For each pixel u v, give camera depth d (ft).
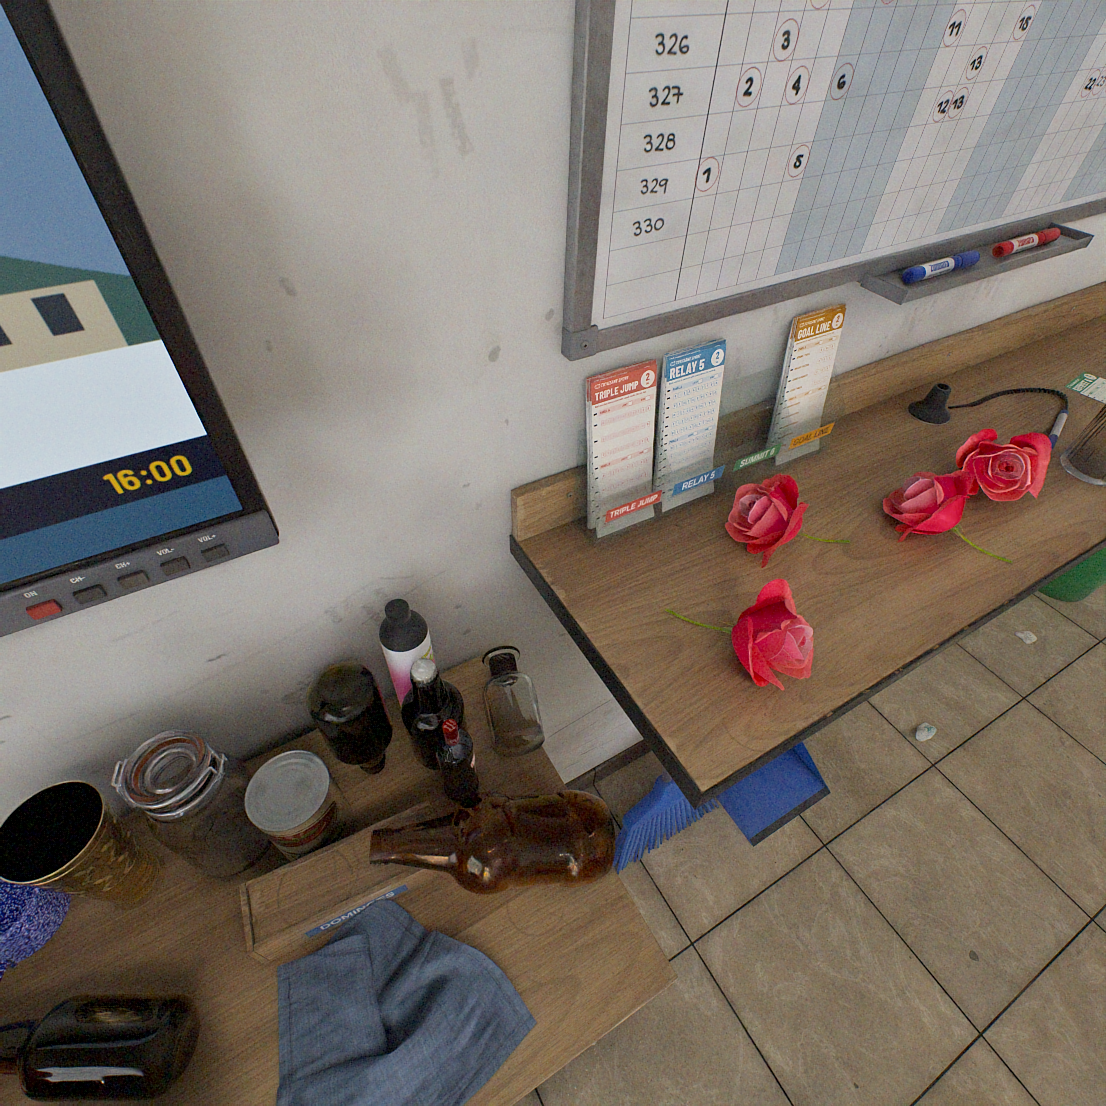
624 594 2.156
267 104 1.158
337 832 2.079
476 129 1.369
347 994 1.828
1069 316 3.554
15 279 0.809
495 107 1.359
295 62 1.139
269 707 2.313
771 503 2.206
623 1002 1.872
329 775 1.975
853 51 1.667
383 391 1.681
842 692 1.898
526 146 1.447
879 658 1.989
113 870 1.815
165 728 2.107
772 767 5.035
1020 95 2.119
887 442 2.821
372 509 1.935
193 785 1.740
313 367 1.537
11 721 1.771
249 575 1.860
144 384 0.970
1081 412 3.029
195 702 2.098
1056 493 2.589
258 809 1.899
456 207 1.458
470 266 1.572
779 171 1.807
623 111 1.456
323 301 1.445
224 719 2.229
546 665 3.230
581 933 1.997
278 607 2.005
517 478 2.179
